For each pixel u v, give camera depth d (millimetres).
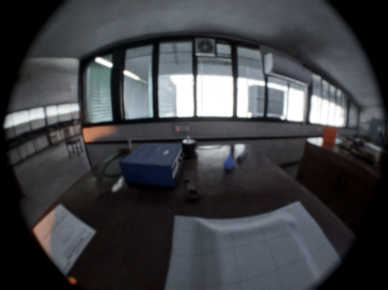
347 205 384
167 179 474
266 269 119
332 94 2661
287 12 592
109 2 467
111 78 1443
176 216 344
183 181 548
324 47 803
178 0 717
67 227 169
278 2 505
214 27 1212
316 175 946
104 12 576
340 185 557
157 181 480
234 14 910
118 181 505
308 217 239
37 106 2074
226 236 229
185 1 740
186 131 1746
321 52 962
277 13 682
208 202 412
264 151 2014
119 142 1750
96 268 104
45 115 2757
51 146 3256
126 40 1265
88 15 483
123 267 142
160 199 422
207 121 1781
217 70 2585
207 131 1825
